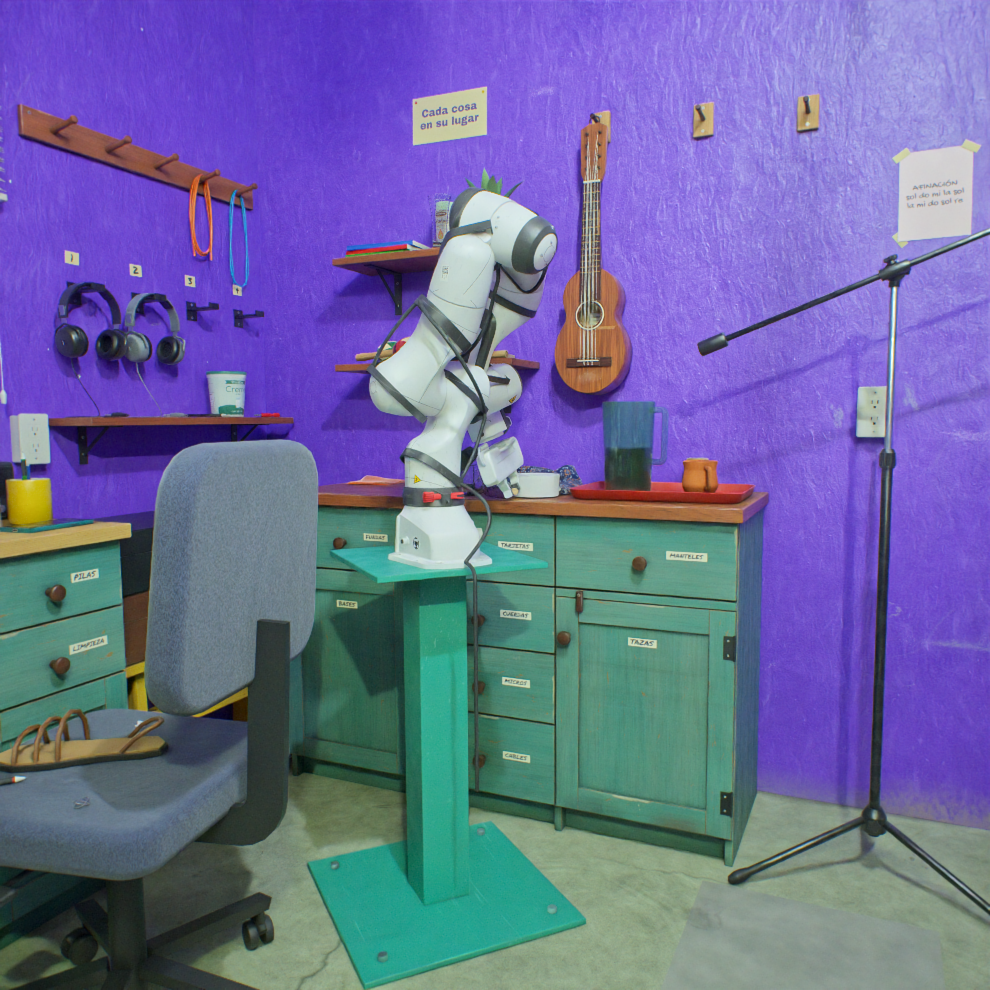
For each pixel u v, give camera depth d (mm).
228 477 1109
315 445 2734
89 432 2182
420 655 1643
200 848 1957
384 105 2517
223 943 1601
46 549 1567
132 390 2302
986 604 1977
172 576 1039
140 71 2290
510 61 2341
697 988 1464
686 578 1823
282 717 1225
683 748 1869
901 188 1971
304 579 1355
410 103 2481
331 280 2651
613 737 1935
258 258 2746
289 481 1272
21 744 1376
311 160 2641
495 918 1650
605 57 2231
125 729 1440
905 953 1556
